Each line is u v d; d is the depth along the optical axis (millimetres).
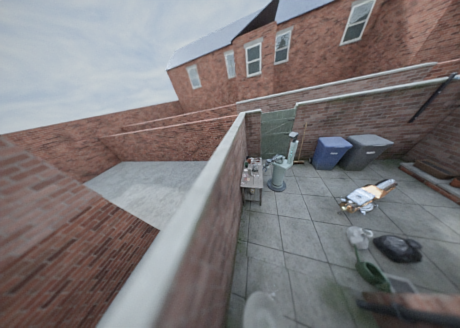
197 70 9025
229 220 1341
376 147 2051
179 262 460
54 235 1127
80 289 1291
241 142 2276
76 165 4924
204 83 9532
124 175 4951
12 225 930
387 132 2297
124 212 1715
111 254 1563
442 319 639
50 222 1100
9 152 919
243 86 6286
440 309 690
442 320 640
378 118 2186
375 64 5586
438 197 1796
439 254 1319
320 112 2372
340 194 2175
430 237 1449
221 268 1045
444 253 1318
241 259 1662
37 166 1036
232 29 8104
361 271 1291
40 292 1054
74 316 1248
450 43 3831
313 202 2155
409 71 2482
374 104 2068
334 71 7075
